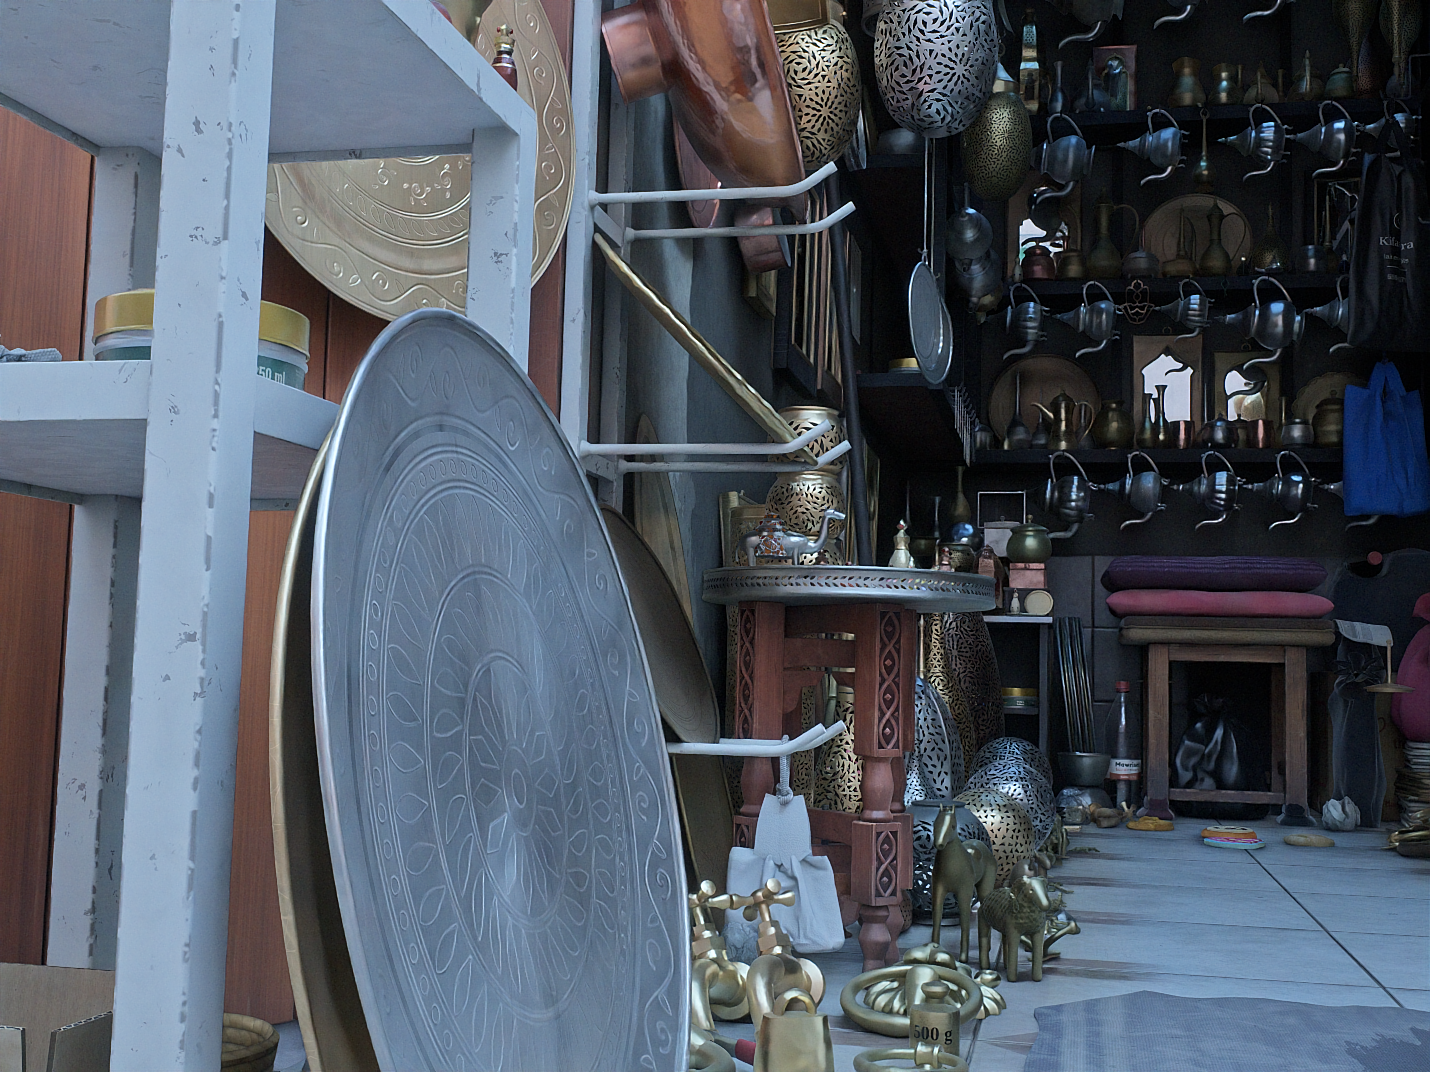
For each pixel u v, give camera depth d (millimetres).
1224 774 3791
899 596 1566
